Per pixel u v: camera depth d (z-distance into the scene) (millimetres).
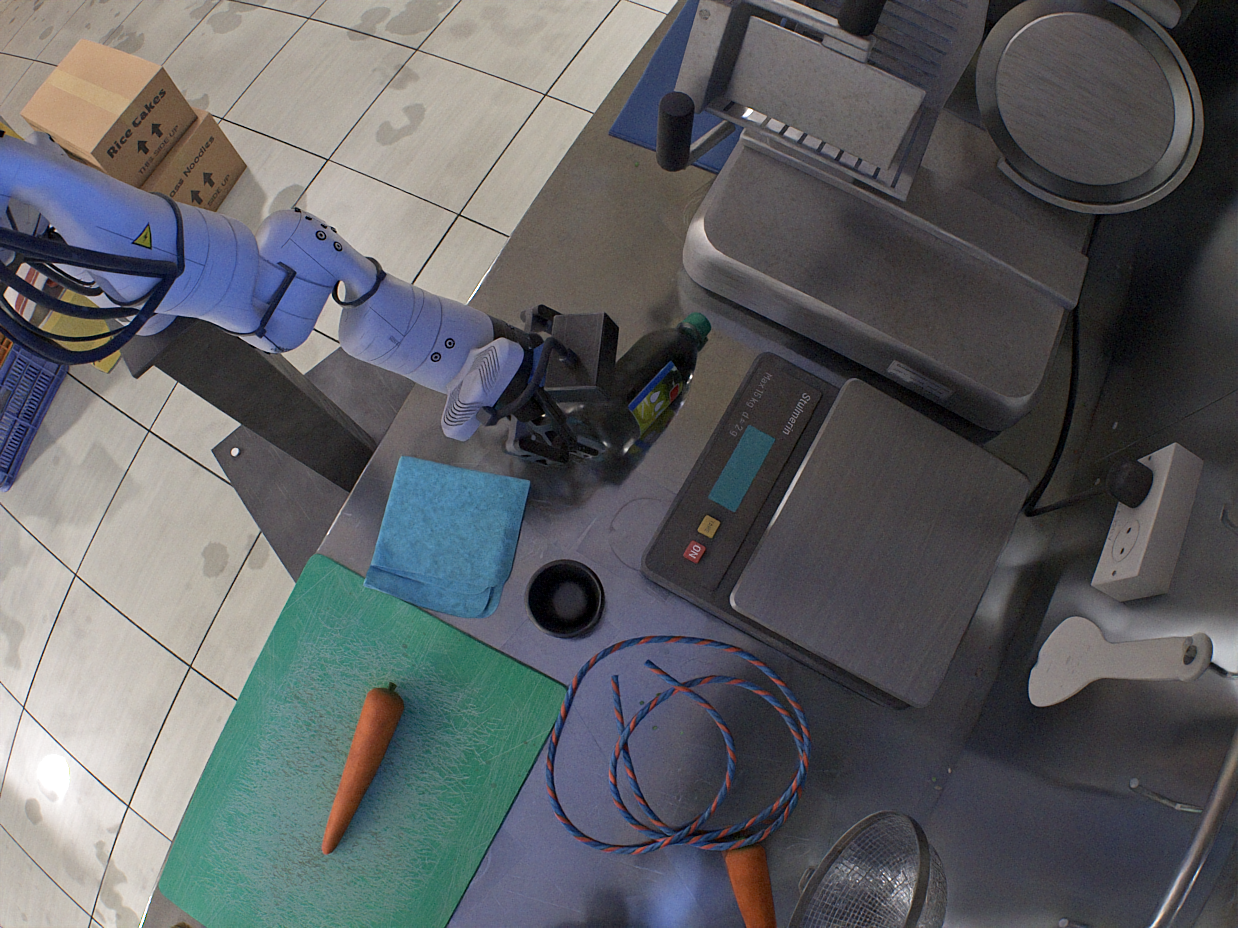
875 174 692
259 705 789
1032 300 813
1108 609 640
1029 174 818
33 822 1533
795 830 775
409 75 1990
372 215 1889
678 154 705
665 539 798
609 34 2016
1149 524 570
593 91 1969
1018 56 724
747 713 804
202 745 1603
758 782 787
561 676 813
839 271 818
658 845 757
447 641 806
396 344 612
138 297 423
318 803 766
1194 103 647
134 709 1617
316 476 1729
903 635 723
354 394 1771
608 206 933
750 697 807
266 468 1733
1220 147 718
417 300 619
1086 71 696
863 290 814
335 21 2048
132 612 1669
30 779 1561
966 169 850
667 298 906
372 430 1752
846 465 760
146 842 1543
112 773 1579
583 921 754
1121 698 547
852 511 750
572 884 764
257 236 542
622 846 773
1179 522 566
